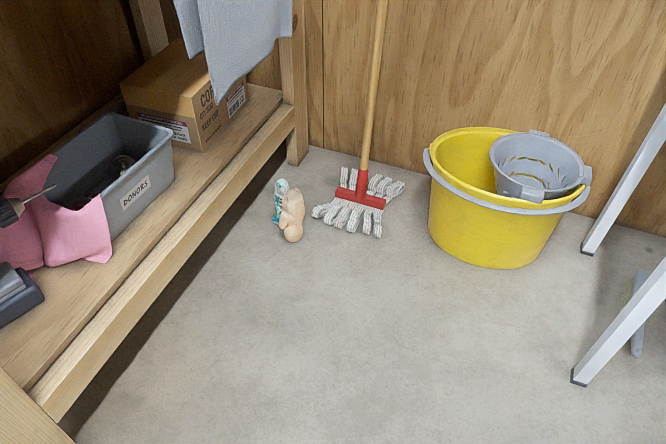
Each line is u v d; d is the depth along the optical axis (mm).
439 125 1422
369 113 1273
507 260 1258
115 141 1160
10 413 725
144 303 987
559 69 1184
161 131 1084
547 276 1274
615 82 1152
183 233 1060
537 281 1262
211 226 1161
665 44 1055
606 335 946
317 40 1389
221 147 1247
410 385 1060
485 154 1331
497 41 1198
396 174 1561
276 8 897
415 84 1364
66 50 1301
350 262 1304
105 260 978
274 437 979
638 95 1150
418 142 1490
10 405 721
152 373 1074
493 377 1073
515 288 1246
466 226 1215
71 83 1349
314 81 1487
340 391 1050
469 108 1349
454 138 1282
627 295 1205
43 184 981
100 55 1417
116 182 952
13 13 1129
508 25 1162
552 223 1175
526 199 1082
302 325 1166
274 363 1095
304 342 1134
